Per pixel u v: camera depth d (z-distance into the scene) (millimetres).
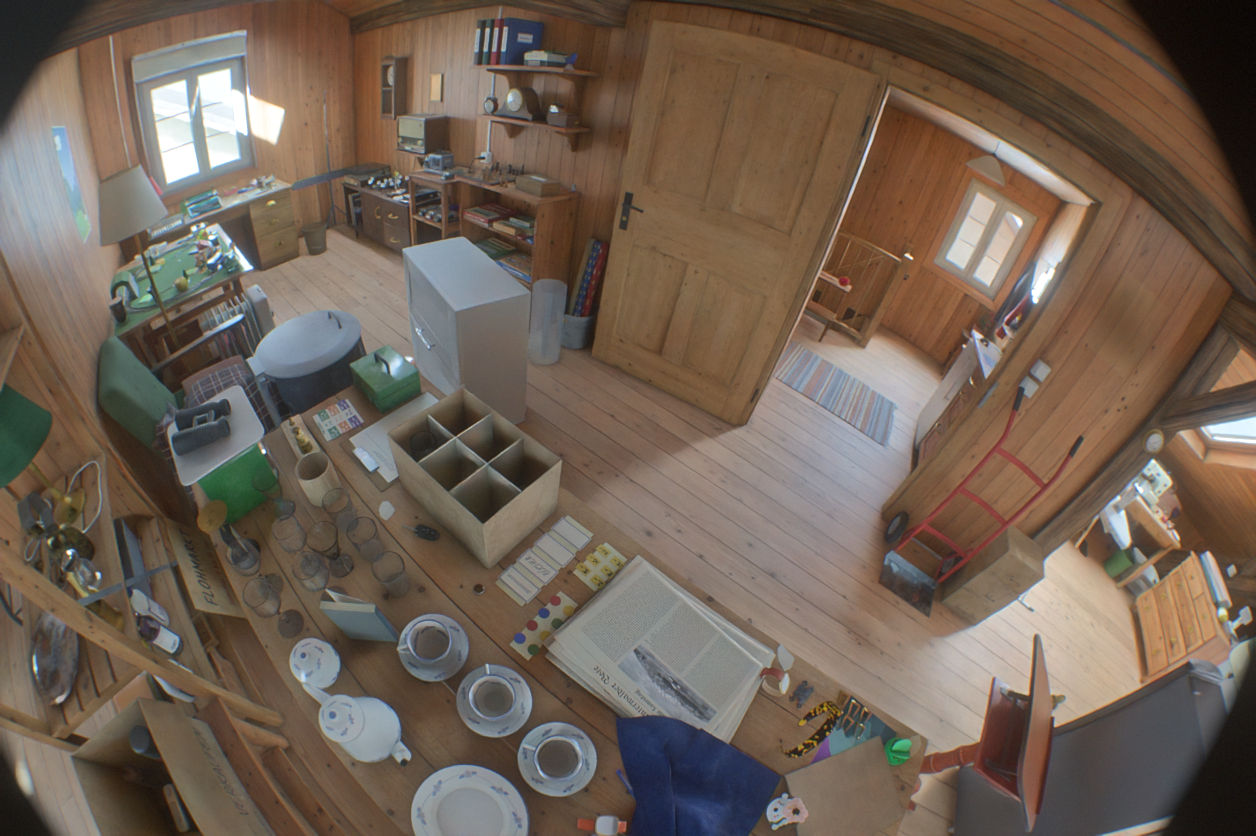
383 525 939
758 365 2239
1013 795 584
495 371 1947
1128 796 371
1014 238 2813
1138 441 1001
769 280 1937
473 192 2612
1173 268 657
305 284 3040
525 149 2457
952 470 1817
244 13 1734
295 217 3533
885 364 3589
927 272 3618
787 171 1585
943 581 1896
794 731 735
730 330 2211
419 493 945
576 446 2247
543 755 647
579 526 1029
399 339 2658
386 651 738
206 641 1082
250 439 770
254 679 1142
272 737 943
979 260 3167
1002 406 1503
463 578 886
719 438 2463
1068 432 1295
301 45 2376
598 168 2243
